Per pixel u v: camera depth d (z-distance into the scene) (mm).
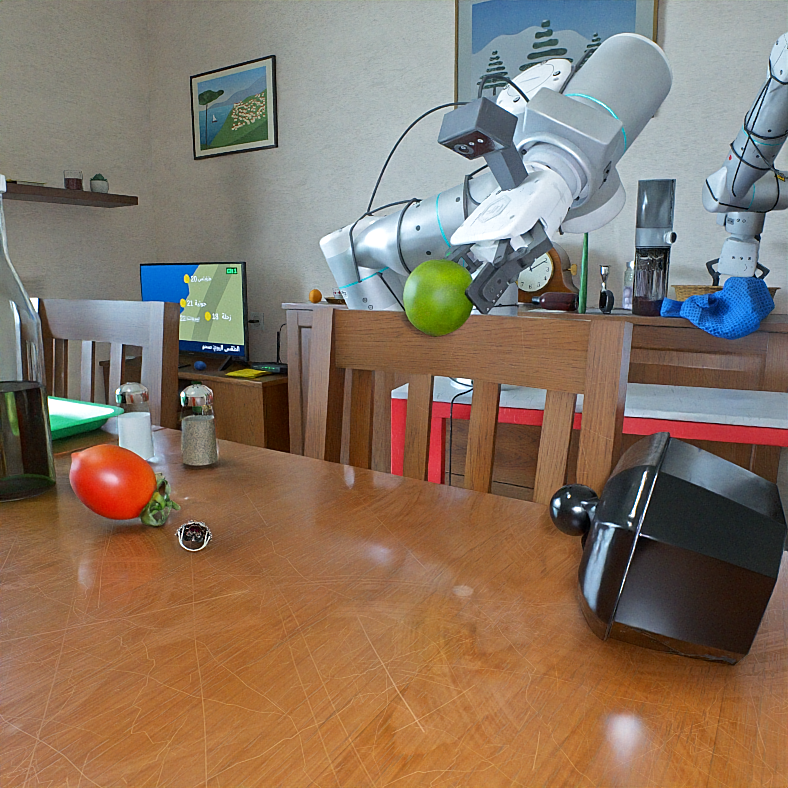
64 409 888
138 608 379
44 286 2860
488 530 503
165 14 3065
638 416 1143
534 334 671
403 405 1306
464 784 247
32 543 468
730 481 336
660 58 663
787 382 1488
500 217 610
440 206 889
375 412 2163
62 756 257
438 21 2310
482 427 725
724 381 1565
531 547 471
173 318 1023
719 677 313
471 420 732
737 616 296
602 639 345
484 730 278
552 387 666
